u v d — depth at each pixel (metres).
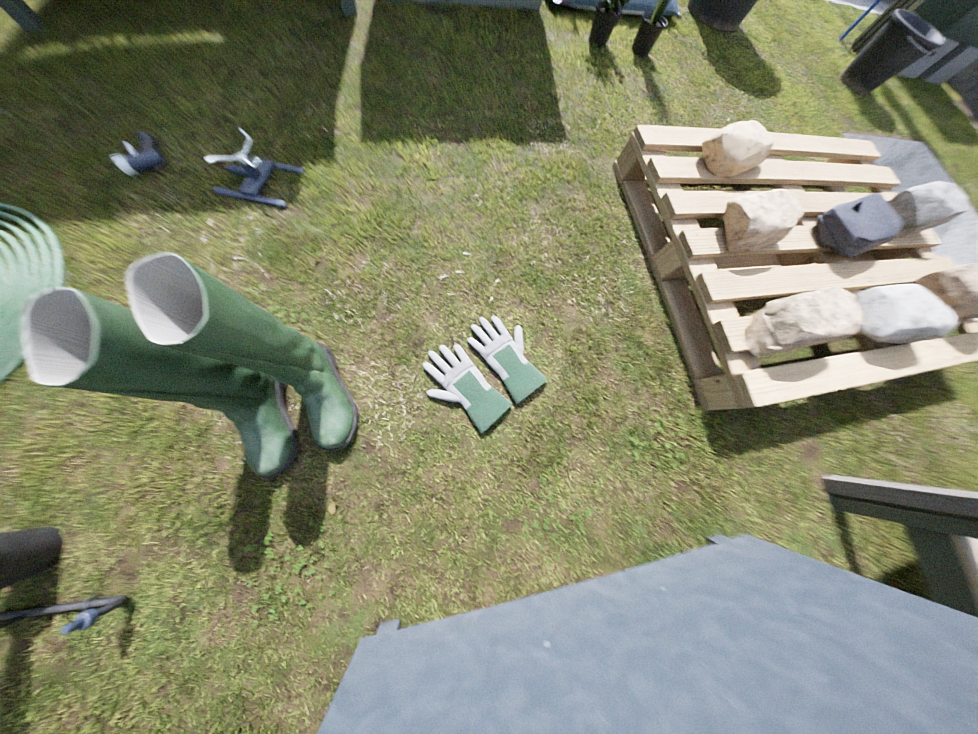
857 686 0.257
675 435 0.693
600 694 0.307
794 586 0.410
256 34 0.923
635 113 1.026
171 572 0.500
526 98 0.985
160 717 0.438
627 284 0.802
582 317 0.756
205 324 0.297
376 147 0.838
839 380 0.628
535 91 0.999
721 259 0.848
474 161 0.869
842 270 0.734
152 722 0.433
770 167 0.822
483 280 0.752
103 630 0.459
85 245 0.640
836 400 0.778
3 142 0.709
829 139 0.917
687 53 1.222
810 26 1.495
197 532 0.523
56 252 0.625
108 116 0.769
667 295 0.786
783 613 0.366
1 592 0.451
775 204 0.636
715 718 0.260
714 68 1.213
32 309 0.266
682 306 0.781
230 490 0.539
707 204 0.738
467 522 0.579
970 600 0.479
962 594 0.489
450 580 0.553
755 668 0.301
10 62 0.792
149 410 0.572
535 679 0.339
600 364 0.710
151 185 0.722
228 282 0.671
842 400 0.783
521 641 0.404
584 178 0.894
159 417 0.571
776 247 0.725
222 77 0.858
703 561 0.518
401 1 1.074
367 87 0.915
